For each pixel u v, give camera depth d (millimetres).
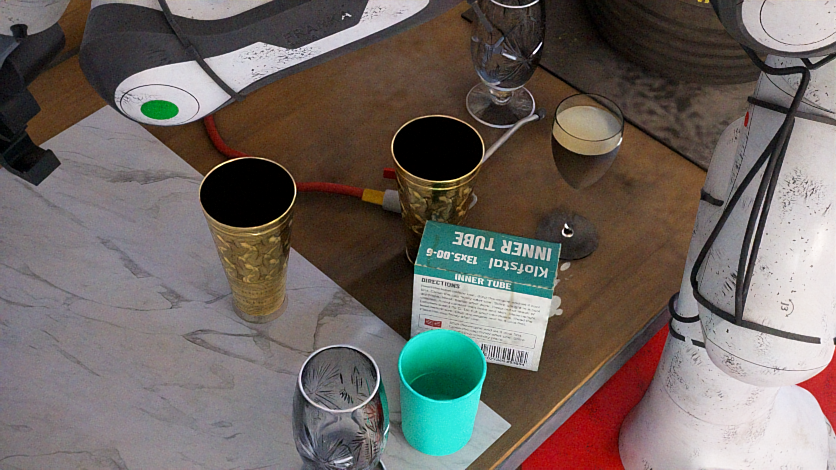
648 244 1255
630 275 1227
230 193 1116
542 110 1353
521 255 1077
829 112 804
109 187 1282
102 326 1167
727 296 904
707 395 1071
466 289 1077
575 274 1227
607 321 1190
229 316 1179
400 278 1217
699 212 1038
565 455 1233
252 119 1356
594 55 1433
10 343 1152
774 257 882
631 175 1317
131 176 1293
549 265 1071
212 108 772
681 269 1235
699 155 1332
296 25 717
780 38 689
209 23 723
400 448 1091
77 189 1279
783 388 1172
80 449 1081
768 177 780
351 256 1233
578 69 1417
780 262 881
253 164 1101
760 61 770
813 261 878
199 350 1153
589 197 1295
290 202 1101
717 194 983
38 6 805
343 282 1212
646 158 1334
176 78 734
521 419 1115
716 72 1370
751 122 873
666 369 1108
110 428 1095
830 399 1285
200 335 1164
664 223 1274
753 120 870
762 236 884
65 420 1099
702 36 1336
